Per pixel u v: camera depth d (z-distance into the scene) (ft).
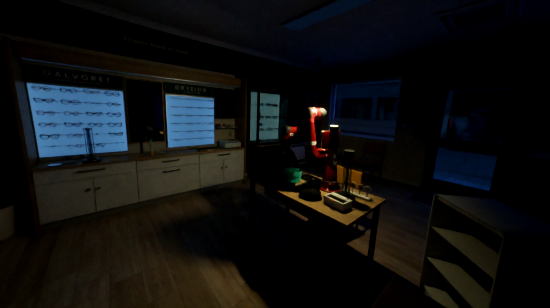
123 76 9.203
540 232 3.569
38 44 7.592
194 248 6.814
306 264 6.295
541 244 3.466
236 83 12.148
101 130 8.856
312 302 5.049
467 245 4.587
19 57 6.991
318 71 18.287
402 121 14.125
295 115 17.204
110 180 8.460
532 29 9.110
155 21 9.433
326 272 6.009
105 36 8.677
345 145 17.773
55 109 7.923
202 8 8.005
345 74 17.241
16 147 7.611
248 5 7.626
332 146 5.915
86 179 7.974
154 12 8.558
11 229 7.169
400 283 1.485
